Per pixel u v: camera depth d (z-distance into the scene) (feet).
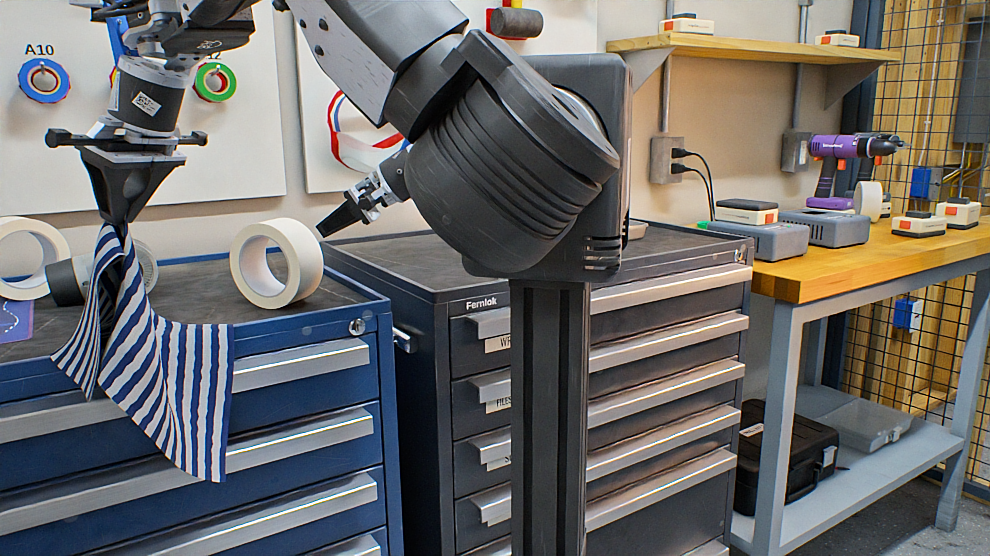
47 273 2.835
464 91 1.362
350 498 2.778
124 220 2.073
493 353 3.183
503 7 4.420
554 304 1.796
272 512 2.628
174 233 3.788
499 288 3.130
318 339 2.689
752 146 6.415
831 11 6.700
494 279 3.297
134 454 2.389
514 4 4.487
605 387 3.642
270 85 3.864
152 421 2.013
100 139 1.867
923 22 6.830
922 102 7.804
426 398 3.149
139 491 2.315
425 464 3.261
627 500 3.777
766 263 4.470
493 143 1.168
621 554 3.987
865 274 4.405
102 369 1.971
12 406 2.144
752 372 7.115
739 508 5.052
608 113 1.563
